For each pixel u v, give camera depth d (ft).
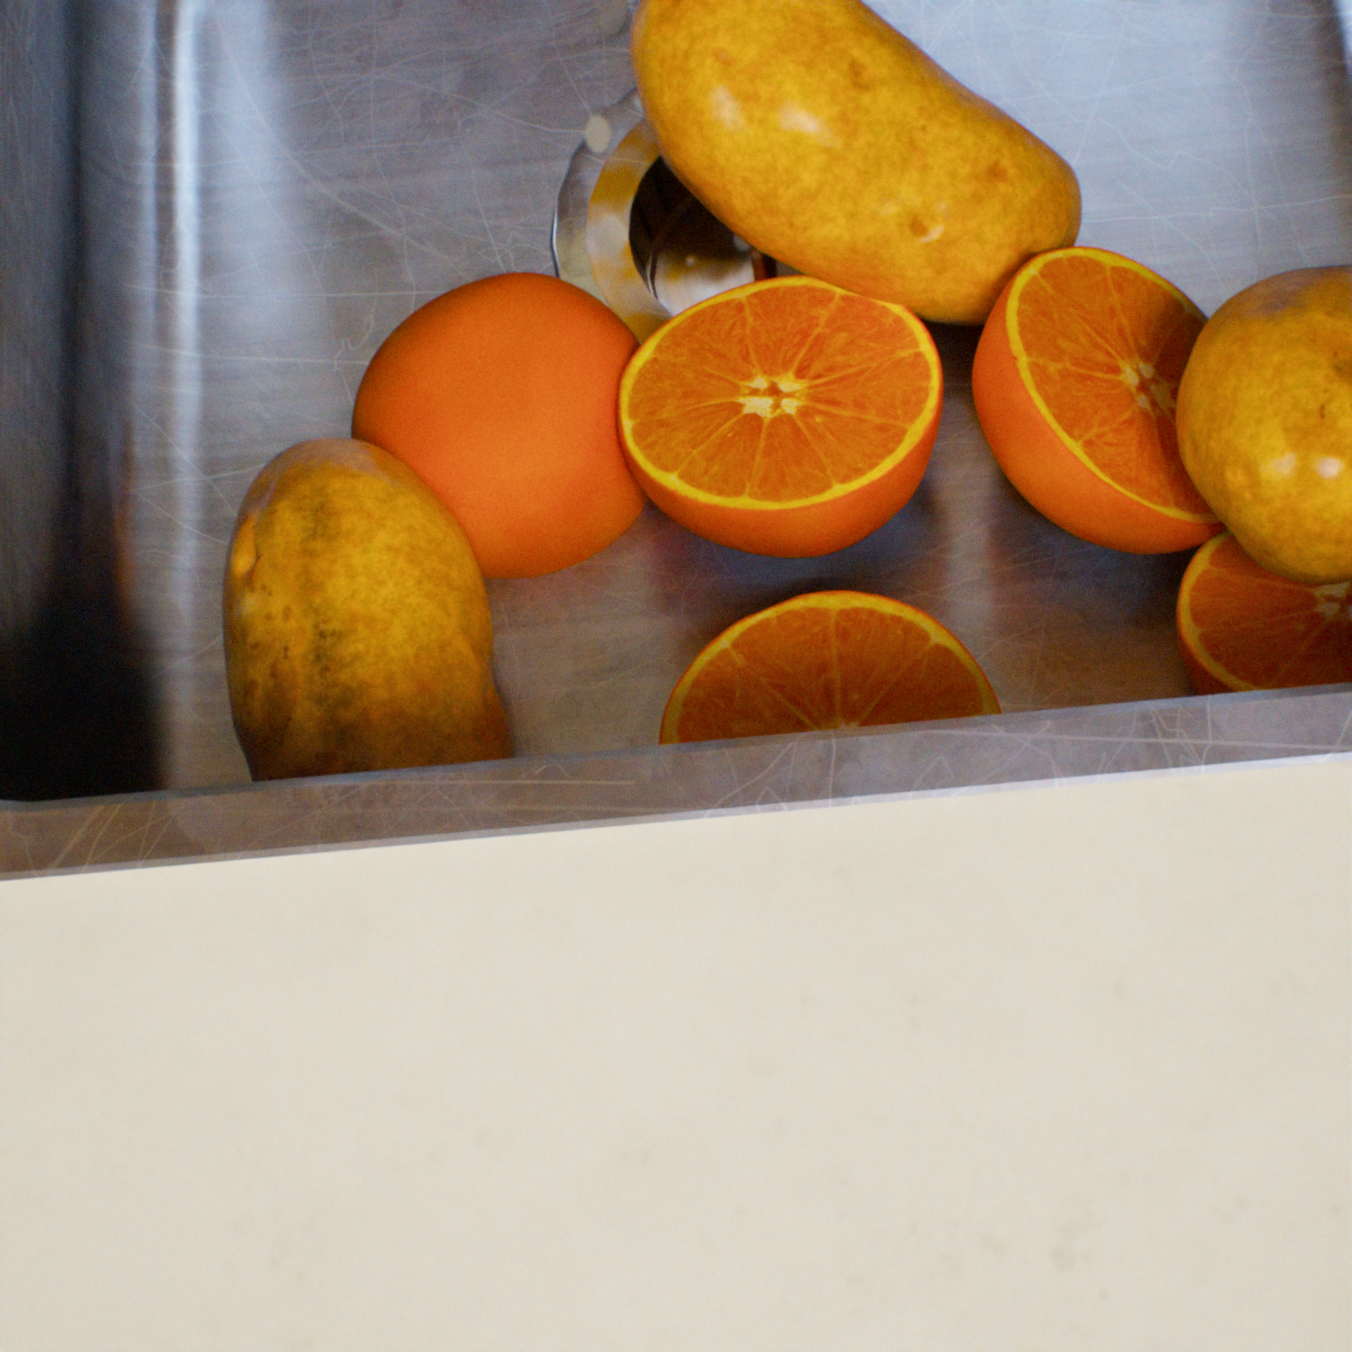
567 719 2.492
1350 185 2.589
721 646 2.381
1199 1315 1.659
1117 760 1.769
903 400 2.438
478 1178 1.721
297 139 2.706
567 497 2.493
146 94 2.719
